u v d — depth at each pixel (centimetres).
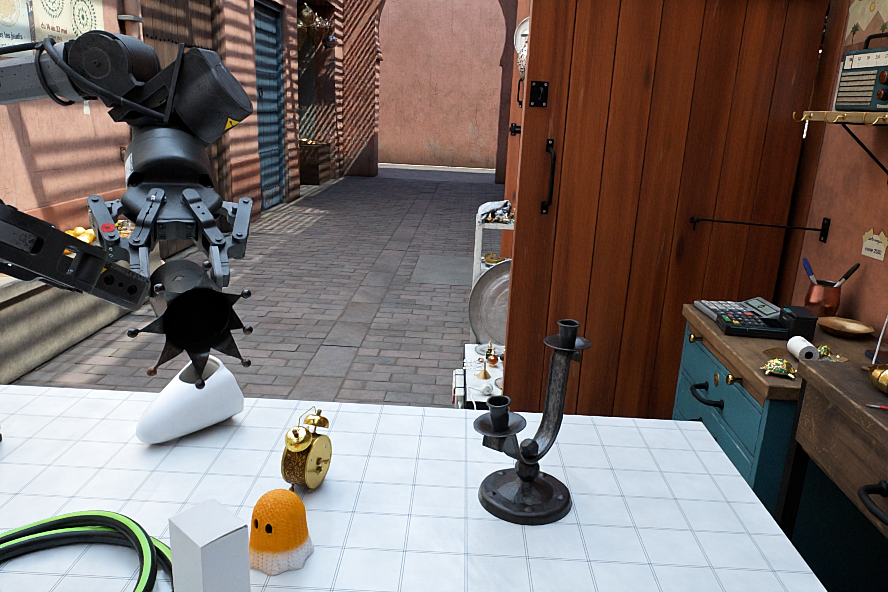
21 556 71.8
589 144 172.0
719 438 140.0
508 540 78.5
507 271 338.3
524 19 349.6
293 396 286.9
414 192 953.3
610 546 78.4
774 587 72.9
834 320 151.4
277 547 70.6
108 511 74.7
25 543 71.7
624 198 177.3
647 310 187.3
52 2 340.4
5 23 307.6
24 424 99.5
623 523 82.9
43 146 340.0
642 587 71.8
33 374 295.4
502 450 77.3
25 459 90.3
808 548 126.2
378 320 391.5
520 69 197.2
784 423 119.5
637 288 185.0
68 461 90.3
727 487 92.1
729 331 141.7
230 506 82.3
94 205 56.6
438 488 88.4
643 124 172.4
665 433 106.8
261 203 727.0
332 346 346.6
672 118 173.0
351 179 1069.9
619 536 80.3
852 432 94.6
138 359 318.5
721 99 173.4
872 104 134.6
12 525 76.7
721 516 85.3
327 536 77.6
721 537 81.1
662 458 99.0
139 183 60.2
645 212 179.2
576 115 169.4
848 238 160.8
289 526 70.7
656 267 184.0
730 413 135.1
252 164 659.0
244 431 100.7
